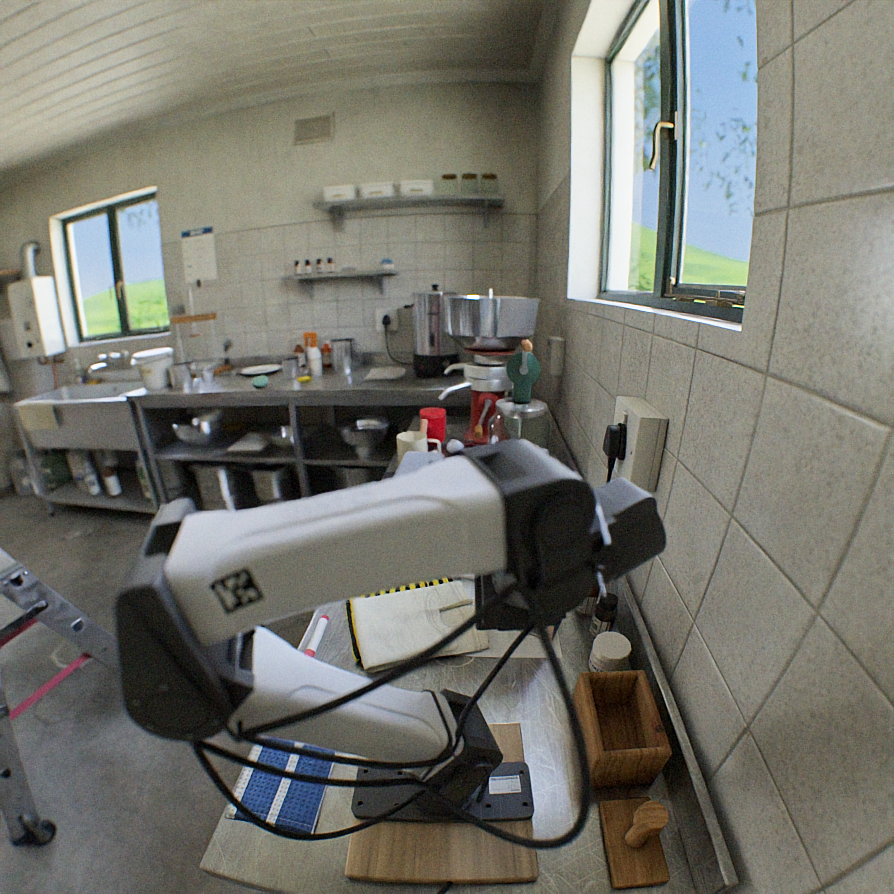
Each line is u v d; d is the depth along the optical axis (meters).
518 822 0.366
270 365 2.314
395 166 1.951
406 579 0.236
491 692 0.553
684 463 0.513
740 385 0.382
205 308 2.289
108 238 2.215
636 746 0.448
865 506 0.220
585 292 1.288
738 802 0.297
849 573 0.228
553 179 1.487
